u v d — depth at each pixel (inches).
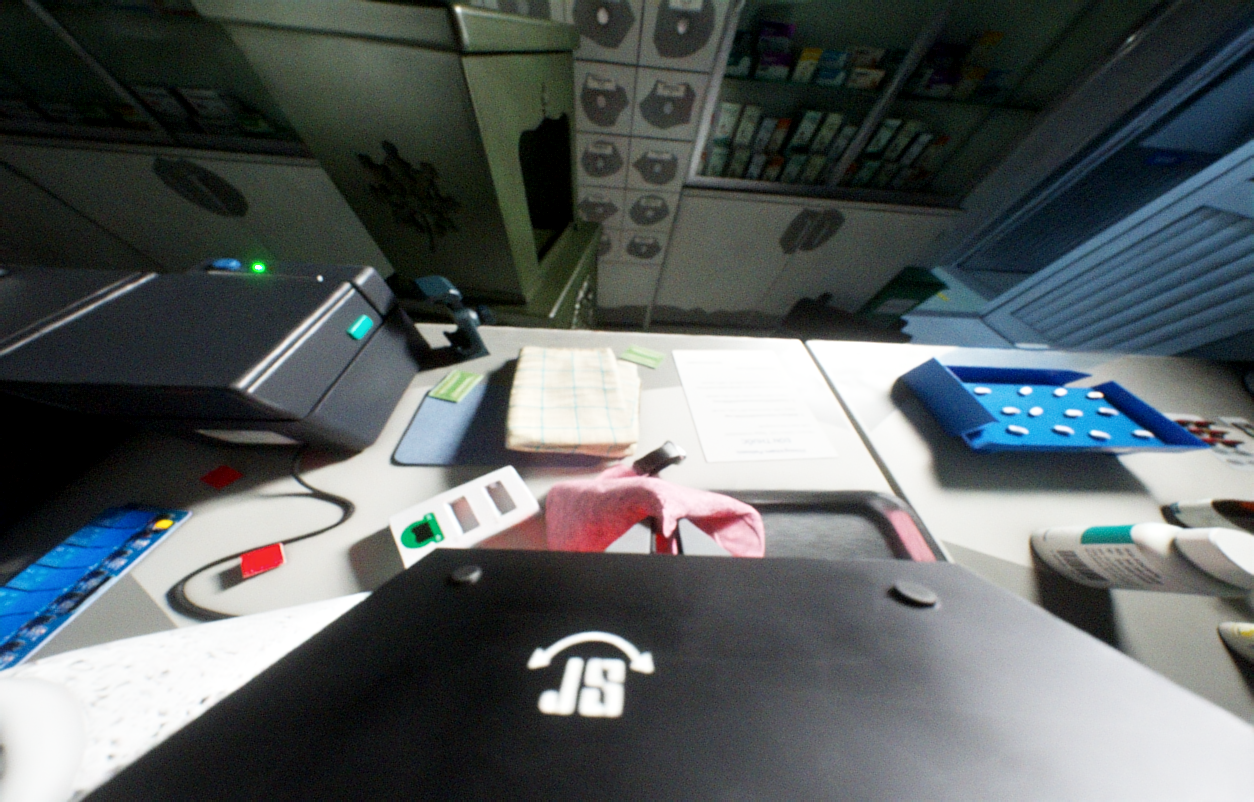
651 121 36.57
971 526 11.10
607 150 39.19
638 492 5.99
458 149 13.24
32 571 7.74
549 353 13.92
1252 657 8.88
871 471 12.30
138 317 7.93
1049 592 9.84
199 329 7.81
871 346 17.82
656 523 5.31
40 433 9.16
